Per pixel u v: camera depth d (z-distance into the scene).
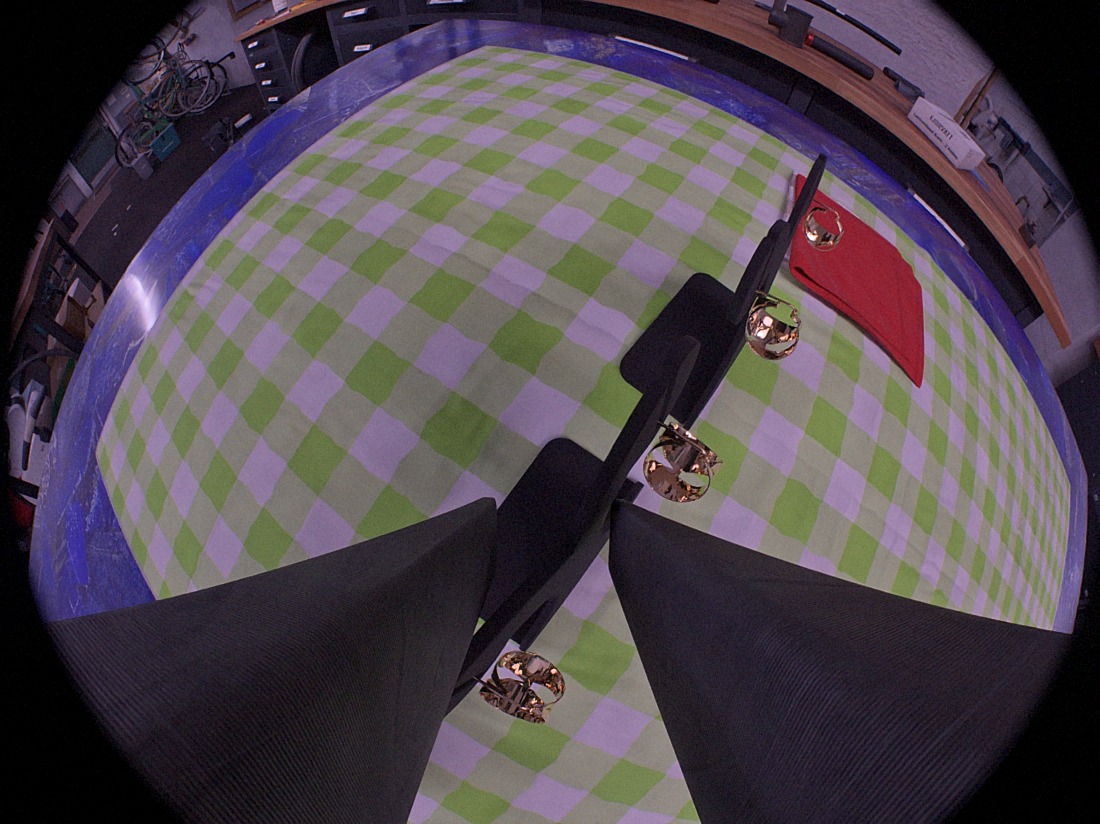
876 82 0.351
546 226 0.233
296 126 0.291
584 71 0.316
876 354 0.219
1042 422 0.222
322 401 0.193
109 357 0.197
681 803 0.132
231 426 0.186
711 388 0.179
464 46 0.348
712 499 0.186
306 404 0.192
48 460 0.149
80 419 0.174
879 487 0.190
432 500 0.181
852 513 0.185
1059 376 0.687
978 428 0.208
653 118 0.285
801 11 0.244
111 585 0.135
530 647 0.162
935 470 0.195
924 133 0.282
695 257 0.231
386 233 0.229
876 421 0.203
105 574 0.136
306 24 0.834
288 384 0.195
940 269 0.264
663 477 0.110
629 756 0.144
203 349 0.201
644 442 0.090
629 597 0.067
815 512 0.185
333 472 0.182
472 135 0.266
